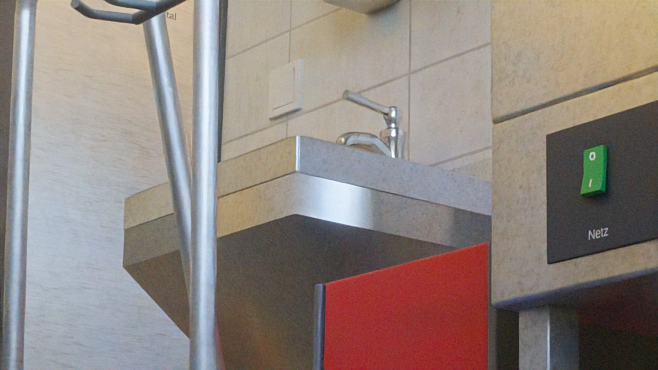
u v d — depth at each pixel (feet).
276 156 7.201
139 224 7.966
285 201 7.105
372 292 6.239
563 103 4.826
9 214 5.864
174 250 7.699
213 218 4.966
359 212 7.241
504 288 4.874
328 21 9.206
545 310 4.835
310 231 7.088
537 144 4.876
